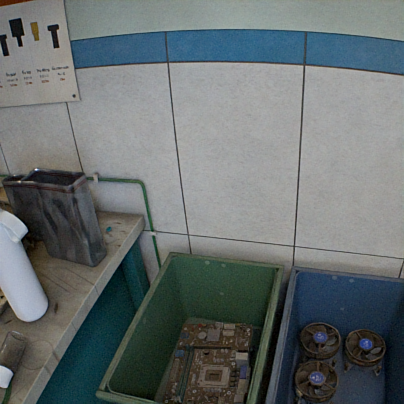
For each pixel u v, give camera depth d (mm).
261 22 588
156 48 640
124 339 695
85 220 682
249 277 884
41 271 731
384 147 695
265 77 650
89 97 720
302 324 943
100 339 854
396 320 852
